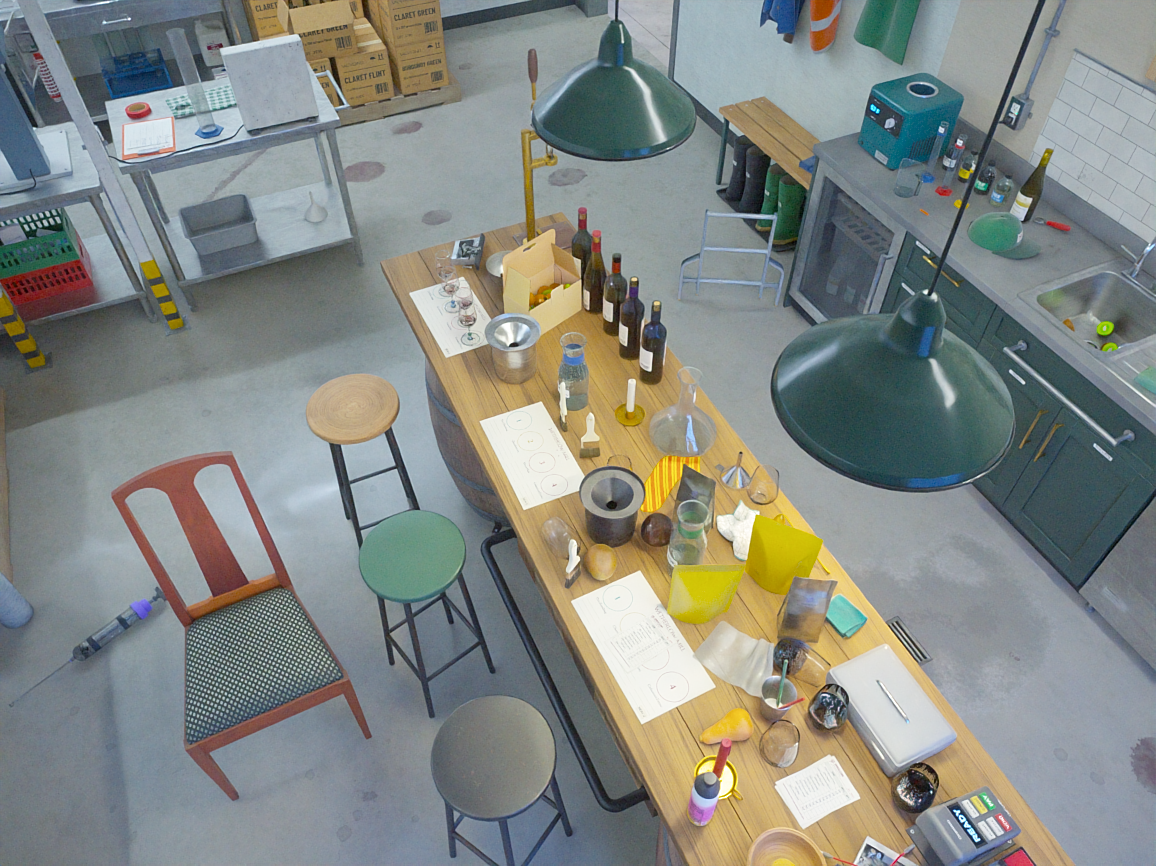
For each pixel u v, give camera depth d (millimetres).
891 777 1901
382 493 3684
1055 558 3300
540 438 2554
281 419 3969
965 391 1160
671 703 2013
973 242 3310
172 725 3018
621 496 2260
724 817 1847
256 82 3837
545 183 5233
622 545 2306
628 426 2587
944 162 3622
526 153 2881
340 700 3075
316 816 2814
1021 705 3049
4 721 3031
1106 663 3153
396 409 2990
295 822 2802
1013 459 3334
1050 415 3099
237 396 4067
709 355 4233
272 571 3430
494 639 3229
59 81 3410
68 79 3418
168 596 2686
